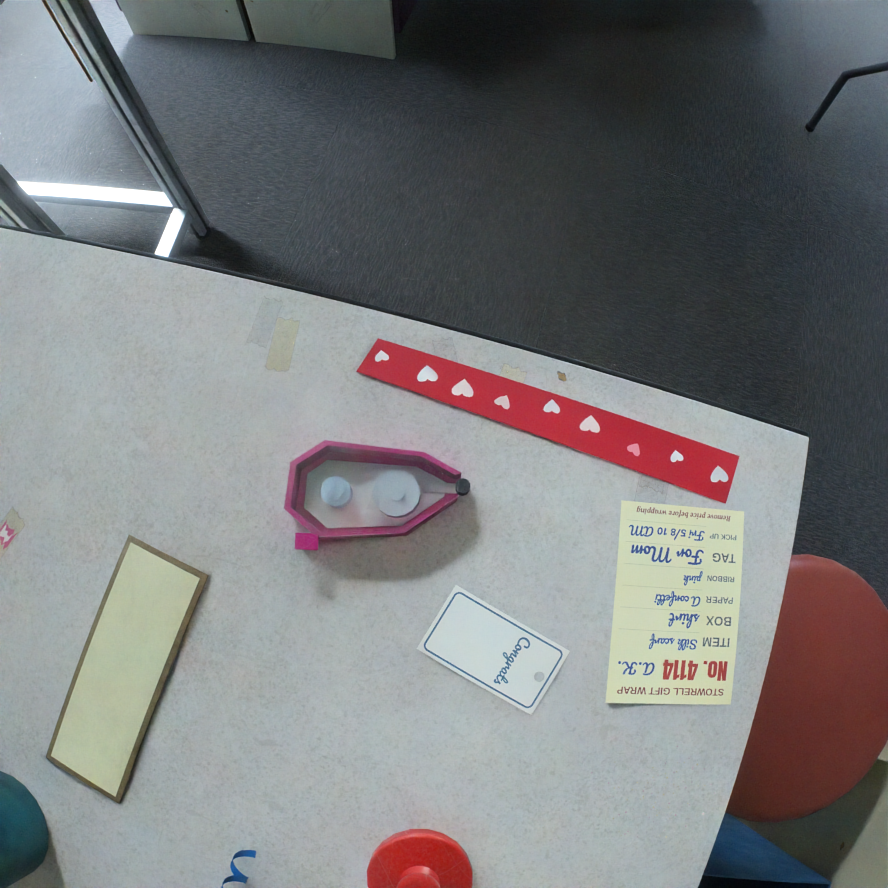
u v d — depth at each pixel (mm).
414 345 432
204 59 1625
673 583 394
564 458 414
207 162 1530
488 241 1463
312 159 1524
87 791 361
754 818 616
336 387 426
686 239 1467
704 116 1563
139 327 438
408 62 1603
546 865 352
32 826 336
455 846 345
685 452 414
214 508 407
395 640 388
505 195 1493
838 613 661
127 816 358
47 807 357
